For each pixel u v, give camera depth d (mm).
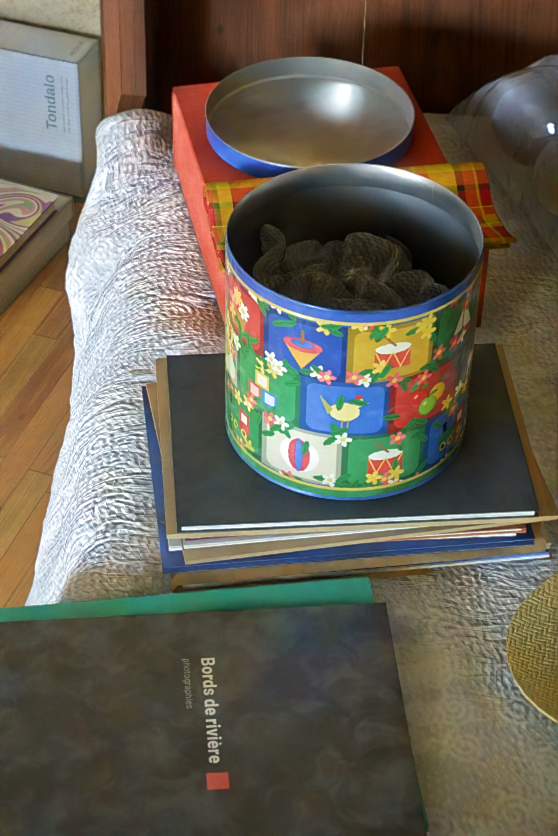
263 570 1657
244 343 1605
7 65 2979
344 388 1574
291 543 1650
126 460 1778
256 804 1451
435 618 1638
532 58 2254
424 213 1691
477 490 1666
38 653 1561
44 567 1829
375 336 1540
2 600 2436
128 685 1537
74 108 2987
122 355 1905
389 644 1576
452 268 1695
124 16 2120
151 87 2223
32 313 2881
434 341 1569
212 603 1614
